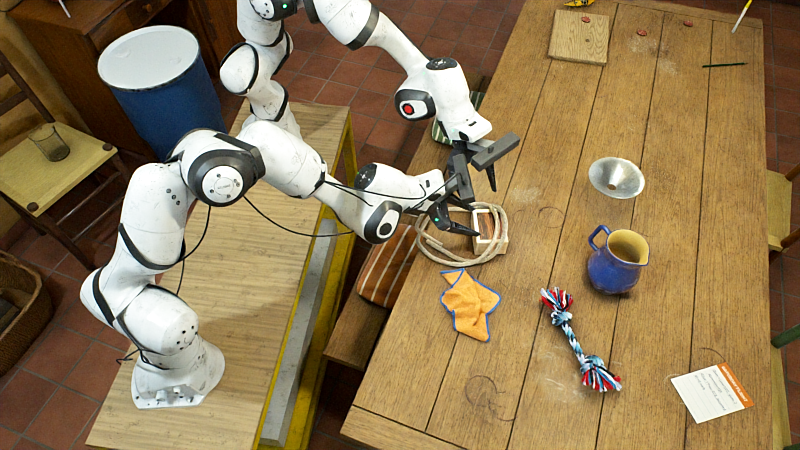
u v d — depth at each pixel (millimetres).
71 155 2122
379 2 3508
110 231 2454
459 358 1269
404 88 1213
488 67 3090
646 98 1790
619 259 1218
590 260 1325
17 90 2237
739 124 1708
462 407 1201
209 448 1198
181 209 952
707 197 1537
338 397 1980
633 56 1922
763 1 3419
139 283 1017
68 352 2108
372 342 1627
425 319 1330
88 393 2009
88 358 2092
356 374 2030
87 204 2551
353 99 2952
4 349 1977
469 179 1195
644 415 1182
